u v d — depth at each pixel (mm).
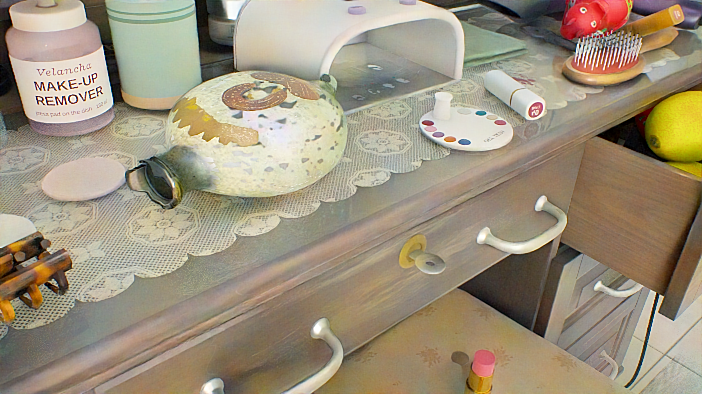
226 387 406
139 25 493
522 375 679
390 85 593
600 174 660
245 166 378
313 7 548
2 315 310
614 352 1077
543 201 597
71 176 428
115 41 512
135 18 490
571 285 767
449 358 703
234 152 376
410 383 667
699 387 1268
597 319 907
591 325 900
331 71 622
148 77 517
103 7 665
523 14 738
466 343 723
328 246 387
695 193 588
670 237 622
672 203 609
